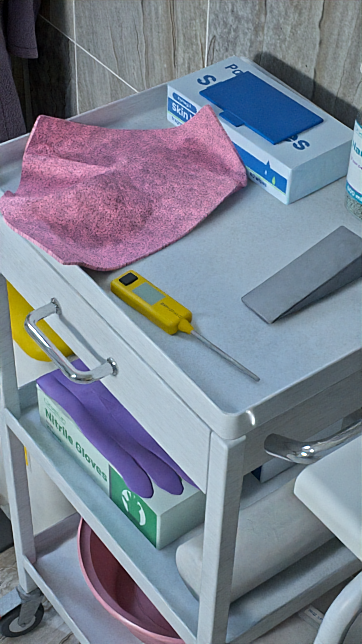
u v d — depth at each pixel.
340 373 0.946
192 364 0.964
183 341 0.984
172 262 1.059
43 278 1.083
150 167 1.122
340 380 0.954
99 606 1.536
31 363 1.439
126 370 1.007
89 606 1.536
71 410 1.300
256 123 1.140
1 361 1.298
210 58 1.370
